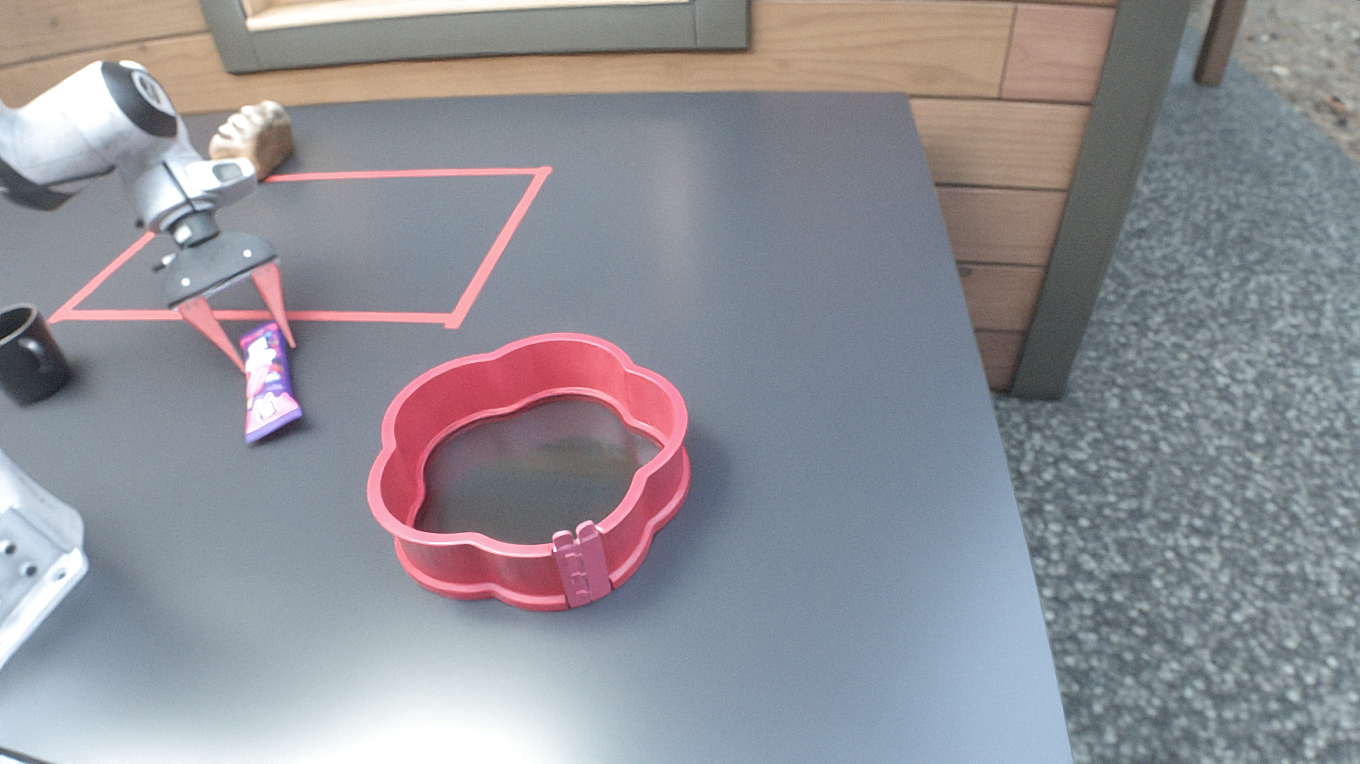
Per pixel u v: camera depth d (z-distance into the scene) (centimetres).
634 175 111.4
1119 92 134.3
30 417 77.6
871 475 64.8
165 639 55.8
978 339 181.3
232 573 60.5
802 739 48.2
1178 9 122.2
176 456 71.5
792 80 145.3
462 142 125.1
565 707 50.7
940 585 56.2
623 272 91.5
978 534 59.5
